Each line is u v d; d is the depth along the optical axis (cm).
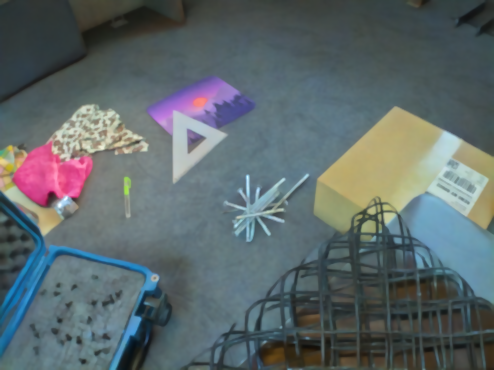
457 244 40.3
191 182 93.7
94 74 130.4
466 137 99.3
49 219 88.1
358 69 122.3
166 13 156.3
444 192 71.8
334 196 75.0
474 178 73.7
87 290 68.3
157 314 62.7
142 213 88.3
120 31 151.9
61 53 130.4
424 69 121.6
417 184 73.5
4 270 64.2
